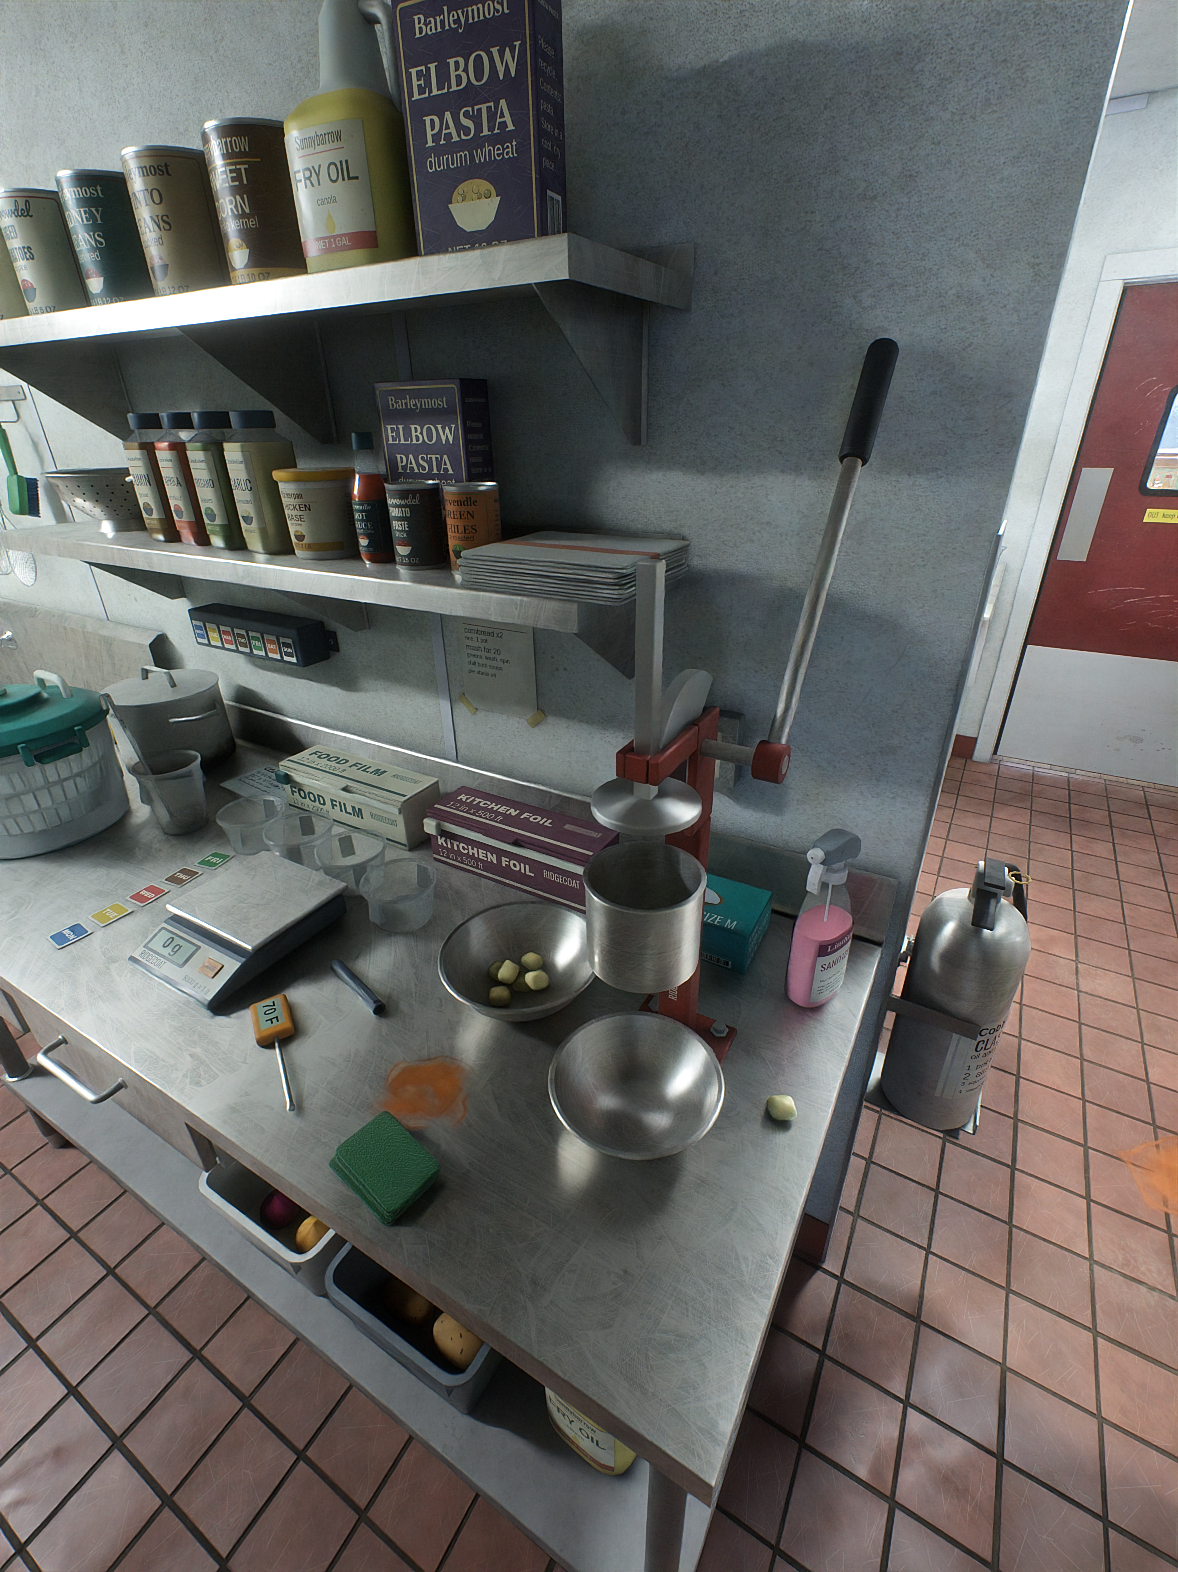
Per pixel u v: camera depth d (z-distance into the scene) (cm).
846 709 99.8
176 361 139.1
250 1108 83.8
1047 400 294.0
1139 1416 127.7
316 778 138.4
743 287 85.0
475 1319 64.5
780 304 83.8
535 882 118.1
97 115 124.0
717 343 88.9
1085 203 265.6
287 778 141.2
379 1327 106.0
